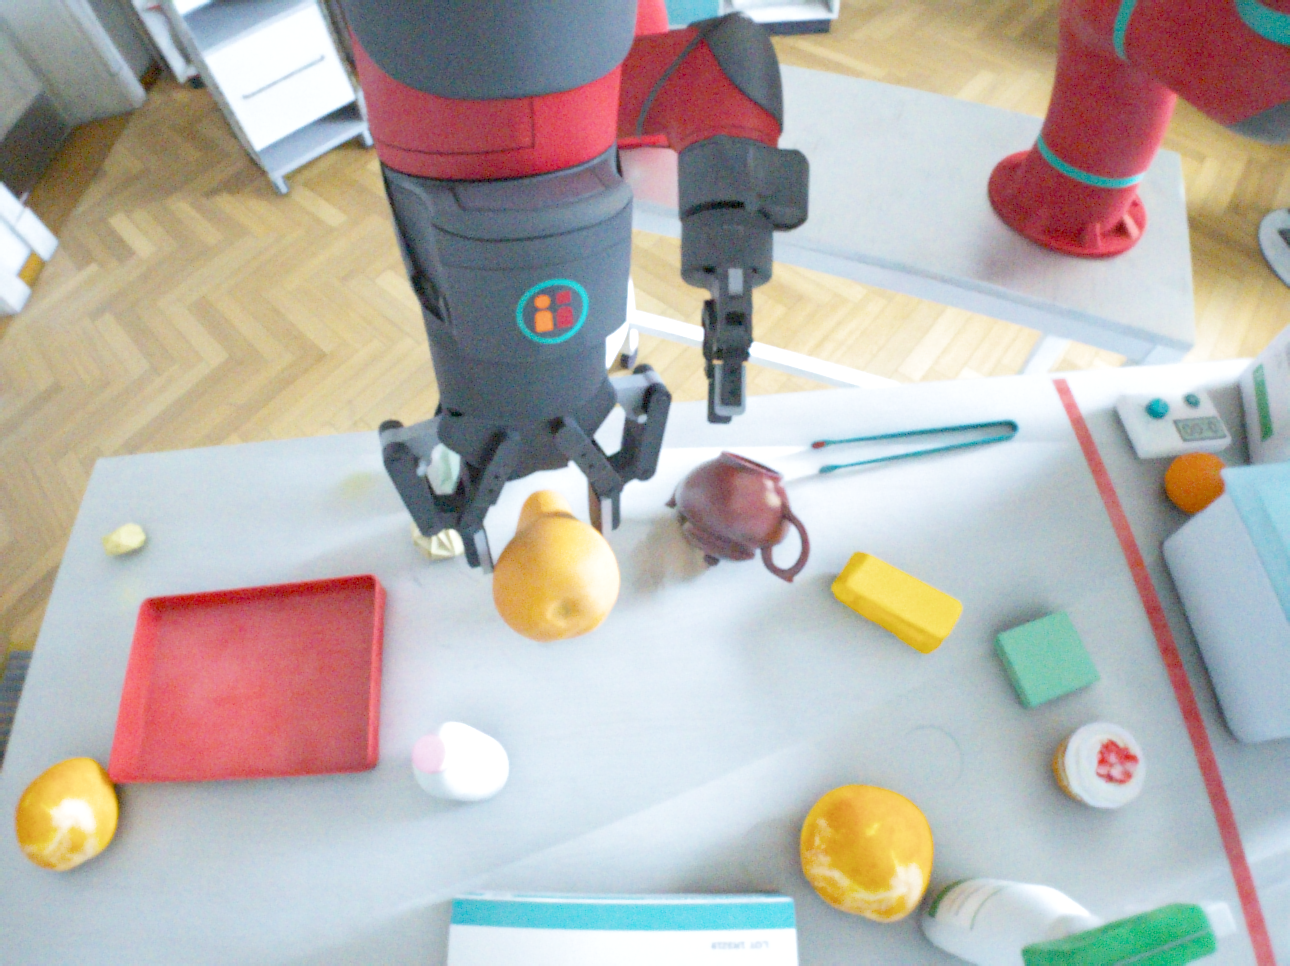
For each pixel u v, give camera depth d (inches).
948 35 105.37
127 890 20.55
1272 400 24.21
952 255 31.26
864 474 26.52
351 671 24.06
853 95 38.38
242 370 79.33
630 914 17.34
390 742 22.77
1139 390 27.41
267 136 88.20
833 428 27.69
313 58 85.12
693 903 17.36
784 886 19.64
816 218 33.14
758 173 20.19
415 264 9.15
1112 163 27.58
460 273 7.76
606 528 14.83
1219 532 20.47
